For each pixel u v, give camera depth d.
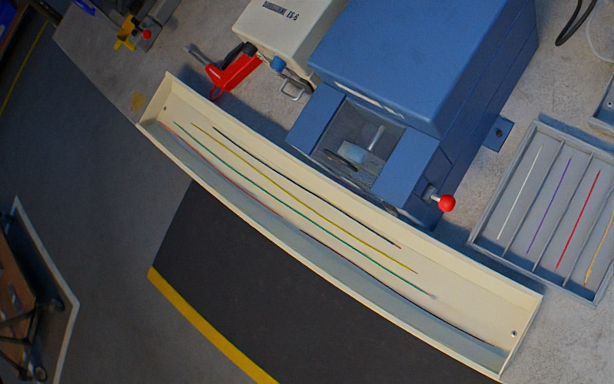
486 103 0.712
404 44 0.601
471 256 0.723
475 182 0.759
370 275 0.715
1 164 1.936
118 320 1.598
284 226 0.747
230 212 1.725
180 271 1.654
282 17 0.681
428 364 1.519
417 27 0.608
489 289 0.701
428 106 0.572
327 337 1.559
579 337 0.677
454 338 0.676
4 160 1.943
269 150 0.781
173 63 0.882
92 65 0.914
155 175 1.810
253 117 0.821
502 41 0.664
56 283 1.659
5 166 1.926
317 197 0.759
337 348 1.545
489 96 0.710
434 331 0.676
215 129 0.812
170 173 1.808
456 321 0.690
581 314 0.687
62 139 1.932
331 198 0.757
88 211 1.777
